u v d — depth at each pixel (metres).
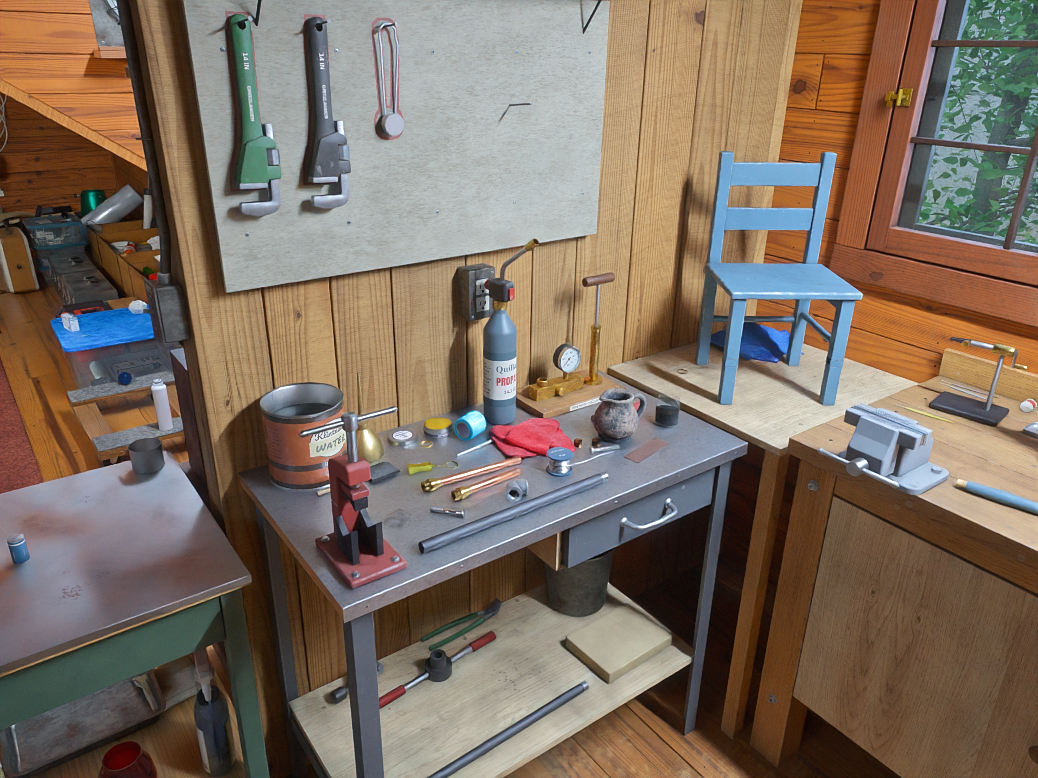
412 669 1.918
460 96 1.556
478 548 1.359
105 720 1.756
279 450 1.489
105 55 2.961
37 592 1.363
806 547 1.744
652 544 2.534
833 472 1.605
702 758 2.005
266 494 1.508
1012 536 1.354
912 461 1.507
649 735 2.066
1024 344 1.843
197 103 1.290
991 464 1.582
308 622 1.817
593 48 1.705
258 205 1.366
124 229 5.909
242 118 1.316
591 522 1.536
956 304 1.928
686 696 2.076
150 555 1.461
